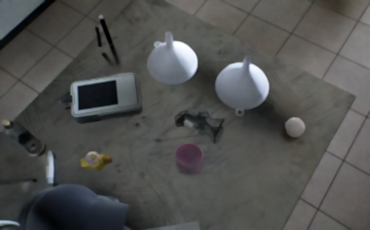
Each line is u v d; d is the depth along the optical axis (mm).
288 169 872
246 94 928
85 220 337
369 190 1730
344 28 2174
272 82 985
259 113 944
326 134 909
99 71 1028
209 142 912
